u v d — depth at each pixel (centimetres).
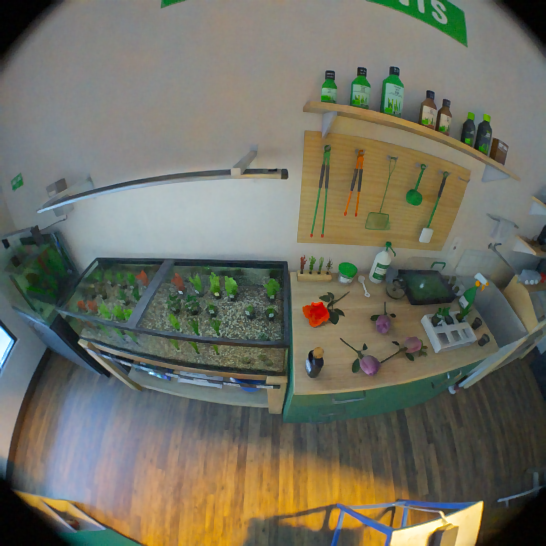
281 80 53.0
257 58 47.3
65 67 28.3
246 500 70.3
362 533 44.0
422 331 73.5
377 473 79.9
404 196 76.9
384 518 49.9
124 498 49.3
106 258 95.7
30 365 86.2
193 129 63.7
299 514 62.5
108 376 123.2
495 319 96.0
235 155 71.2
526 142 42.5
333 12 32.6
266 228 91.6
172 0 24.2
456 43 27.0
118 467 67.7
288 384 85.8
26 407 60.4
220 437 104.8
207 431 107.1
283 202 83.6
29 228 62.6
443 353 63.5
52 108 40.2
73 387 104.1
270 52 45.8
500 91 32.7
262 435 108.4
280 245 97.1
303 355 68.2
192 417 113.7
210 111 59.8
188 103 56.9
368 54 43.0
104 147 62.6
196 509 59.6
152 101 54.1
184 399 123.8
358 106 47.4
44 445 46.3
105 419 94.1
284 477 84.6
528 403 69.3
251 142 68.1
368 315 82.1
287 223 89.8
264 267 98.5
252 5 31.7
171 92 53.1
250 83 53.7
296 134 66.0
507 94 31.5
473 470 52.9
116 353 83.3
